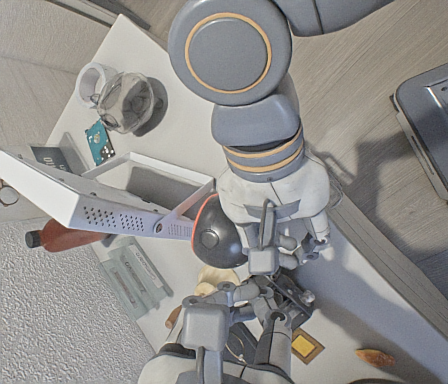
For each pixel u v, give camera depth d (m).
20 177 0.314
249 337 0.396
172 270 0.518
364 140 0.909
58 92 1.175
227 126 0.158
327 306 0.333
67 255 0.621
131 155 0.577
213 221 0.311
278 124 0.143
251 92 0.134
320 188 0.180
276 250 0.165
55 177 0.296
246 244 0.253
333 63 0.974
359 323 0.306
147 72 0.554
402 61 0.821
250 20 0.108
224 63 0.125
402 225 0.826
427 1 0.778
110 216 0.286
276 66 0.119
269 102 0.137
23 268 0.532
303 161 0.178
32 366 0.400
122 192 0.500
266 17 0.105
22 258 0.547
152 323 0.551
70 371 0.428
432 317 0.332
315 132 1.037
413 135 0.716
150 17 1.611
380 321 0.292
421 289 0.460
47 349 0.436
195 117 0.484
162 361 0.136
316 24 0.099
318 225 0.212
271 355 0.140
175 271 0.514
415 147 0.744
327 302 0.333
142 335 0.566
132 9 1.708
